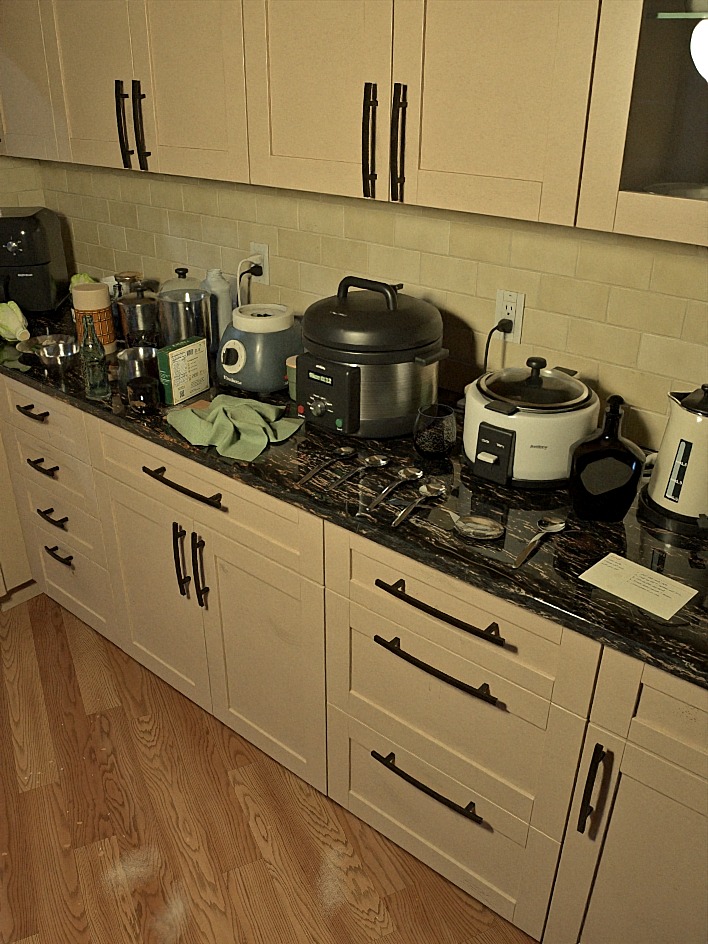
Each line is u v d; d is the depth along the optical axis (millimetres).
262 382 1881
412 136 1399
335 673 1635
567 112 1207
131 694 2283
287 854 1818
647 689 1155
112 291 2430
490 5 1232
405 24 1330
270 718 1886
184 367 1847
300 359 1647
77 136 2052
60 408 2015
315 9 1445
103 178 2564
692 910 1243
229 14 1570
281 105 1576
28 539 2454
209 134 1736
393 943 1627
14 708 2222
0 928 1637
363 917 1679
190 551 1840
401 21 1333
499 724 1383
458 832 1568
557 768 1318
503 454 1442
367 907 1700
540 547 1316
